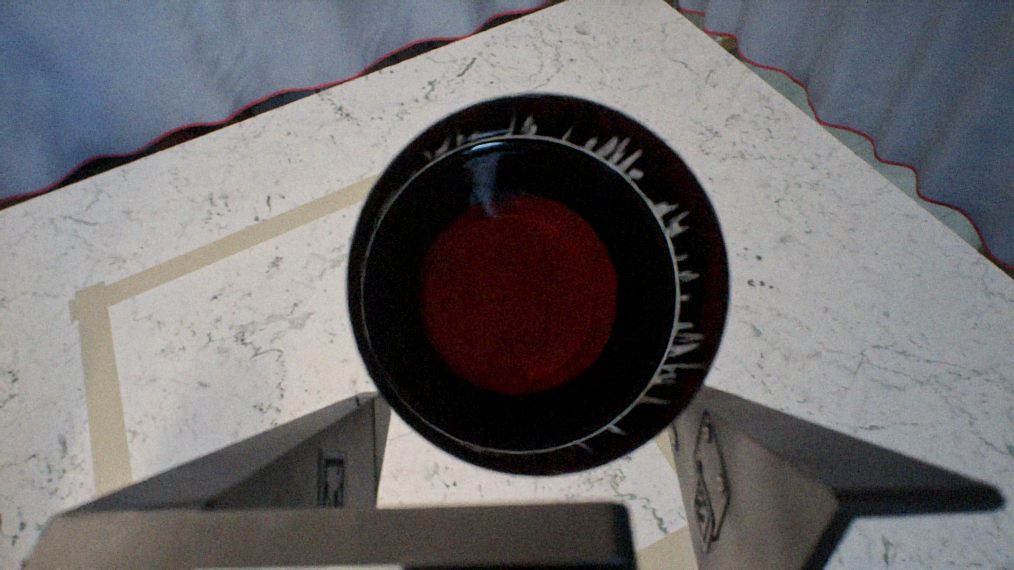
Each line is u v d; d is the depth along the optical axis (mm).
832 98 703
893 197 662
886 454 88
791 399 548
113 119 779
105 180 798
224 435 581
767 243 644
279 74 843
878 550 474
